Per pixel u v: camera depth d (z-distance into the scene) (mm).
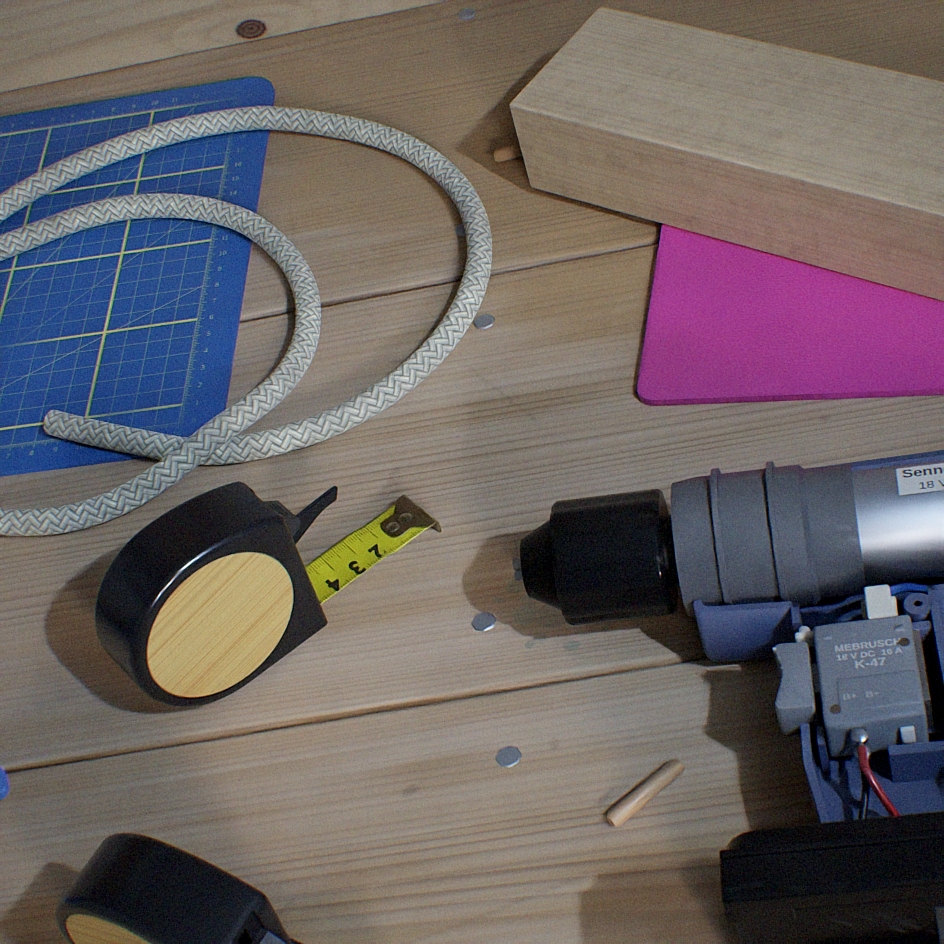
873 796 658
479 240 890
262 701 761
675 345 834
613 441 811
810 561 698
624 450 807
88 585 818
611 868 685
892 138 819
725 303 844
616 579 710
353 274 908
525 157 902
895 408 793
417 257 907
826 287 838
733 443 798
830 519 697
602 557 709
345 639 773
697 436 804
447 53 1002
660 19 985
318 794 729
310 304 886
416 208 929
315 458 839
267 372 878
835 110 837
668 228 881
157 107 1016
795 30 958
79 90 1045
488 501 804
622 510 715
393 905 693
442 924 684
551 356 849
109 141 987
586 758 716
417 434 836
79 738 768
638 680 733
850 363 808
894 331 814
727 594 703
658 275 863
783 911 607
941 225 789
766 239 851
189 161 982
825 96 844
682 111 857
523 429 825
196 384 878
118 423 872
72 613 810
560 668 744
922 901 577
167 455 831
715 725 714
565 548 713
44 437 875
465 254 902
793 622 693
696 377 819
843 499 698
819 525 697
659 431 810
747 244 860
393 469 826
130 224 959
